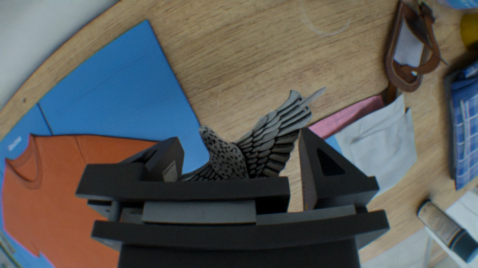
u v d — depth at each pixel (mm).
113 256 338
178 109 269
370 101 274
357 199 98
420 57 249
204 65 260
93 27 237
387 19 244
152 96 263
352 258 57
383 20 245
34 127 267
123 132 275
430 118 288
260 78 266
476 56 256
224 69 262
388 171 290
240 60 259
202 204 74
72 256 343
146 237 65
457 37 247
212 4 239
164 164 108
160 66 253
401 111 267
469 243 202
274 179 75
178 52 254
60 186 293
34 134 271
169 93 263
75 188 294
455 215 1015
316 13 244
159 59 251
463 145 260
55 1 163
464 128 251
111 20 237
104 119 269
